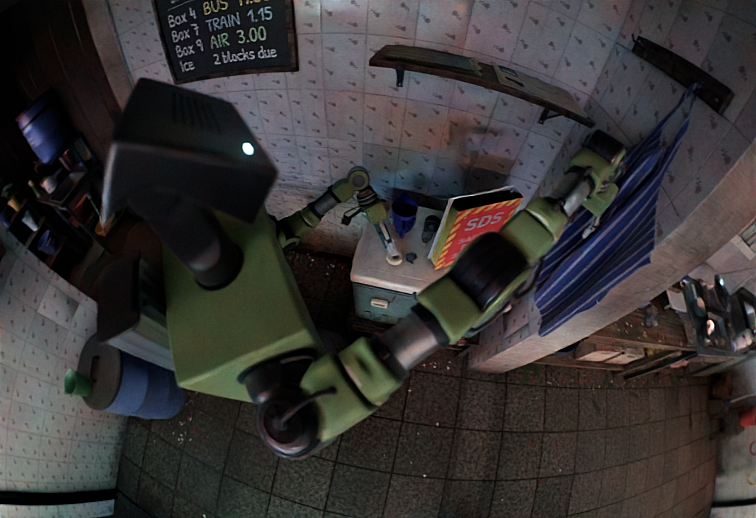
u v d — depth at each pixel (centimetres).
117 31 45.5
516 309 104.1
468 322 31.1
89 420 70.4
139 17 44.4
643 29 28.5
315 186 128.4
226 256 29.6
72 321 68.7
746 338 70.9
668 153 30.8
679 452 103.1
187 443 105.9
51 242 114.3
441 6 51.8
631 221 43.7
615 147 29.5
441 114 84.8
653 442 113.6
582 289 60.0
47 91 51.2
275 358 31.3
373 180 119.0
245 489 99.3
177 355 25.7
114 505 64.9
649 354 134.3
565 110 52.9
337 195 76.7
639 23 28.9
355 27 61.5
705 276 103.5
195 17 52.3
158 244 171.7
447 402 136.0
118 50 53.4
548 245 31.8
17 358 31.9
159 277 30.9
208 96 22.1
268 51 68.8
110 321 22.1
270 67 74.2
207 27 57.1
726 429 90.8
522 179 100.1
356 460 116.4
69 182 116.6
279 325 29.5
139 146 9.9
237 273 32.2
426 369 145.3
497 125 83.0
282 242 77.5
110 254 159.2
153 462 93.3
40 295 48.9
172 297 29.5
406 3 52.7
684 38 17.2
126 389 74.0
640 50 31.8
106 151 115.0
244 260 33.5
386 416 130.2
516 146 88.0
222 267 29.5
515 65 62.3
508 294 30.3
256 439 115.6
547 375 145.8
